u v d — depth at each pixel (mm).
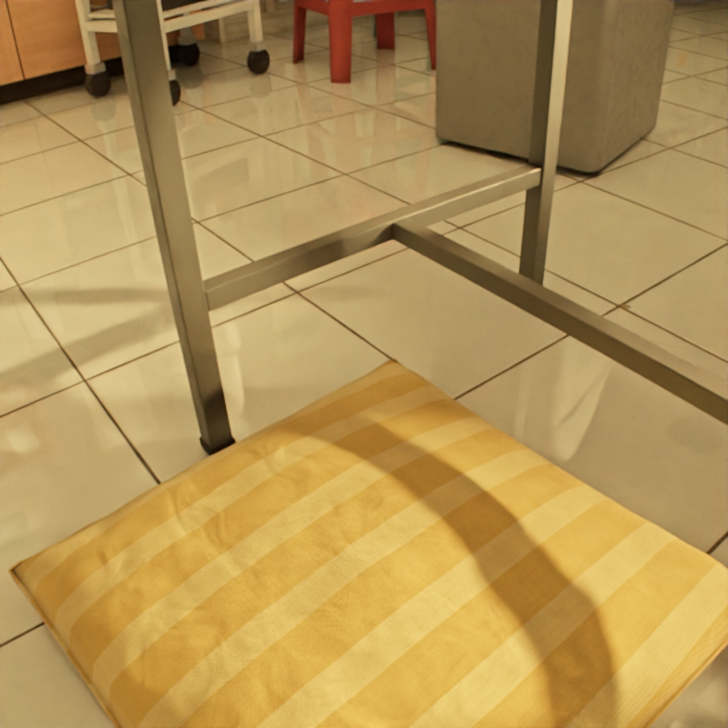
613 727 411
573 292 945
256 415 760
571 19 1121
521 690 415
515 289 608
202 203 1215
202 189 1266
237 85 1844
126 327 907
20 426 754
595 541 506
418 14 2628
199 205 1209
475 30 1234
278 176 1301
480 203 783
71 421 759
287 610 455
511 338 862
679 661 445
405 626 441
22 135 1603
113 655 455
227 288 626
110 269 1035
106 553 516
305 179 1284
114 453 717
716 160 1342
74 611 485
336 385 798
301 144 1439
